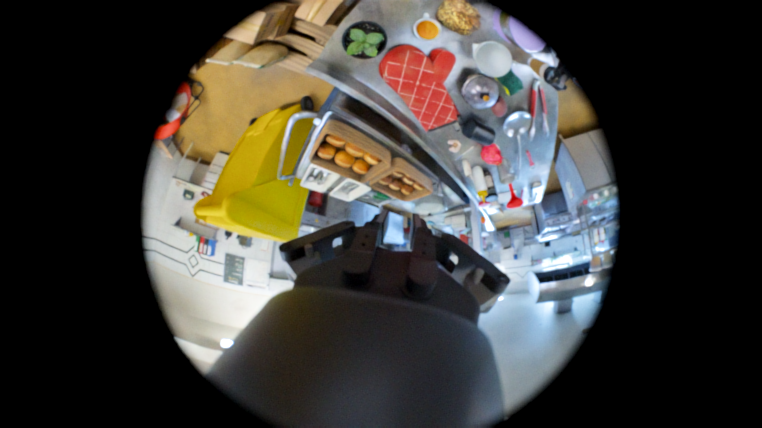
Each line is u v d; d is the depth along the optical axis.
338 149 0.587
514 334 1.561
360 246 0.071
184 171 1.074
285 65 0.561
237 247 1.879
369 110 0.682
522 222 4.312
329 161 0.627
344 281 0.054
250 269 1.957
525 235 4.118
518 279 4.257
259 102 0.903
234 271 1.720
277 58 0.421
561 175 0.974
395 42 0.200
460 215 1.354
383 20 0.137
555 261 3.078
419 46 0.203
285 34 0.311
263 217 0.722
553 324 1.069
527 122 0.308
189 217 1.187
